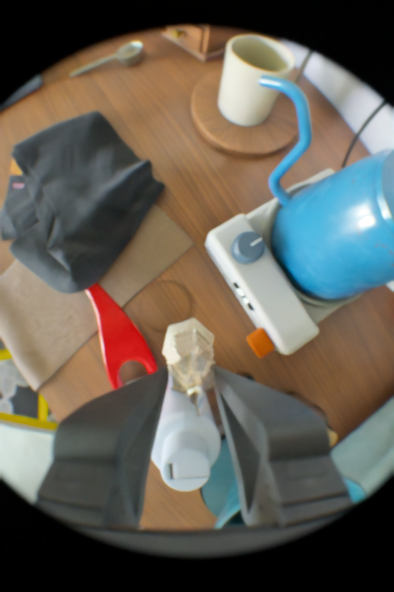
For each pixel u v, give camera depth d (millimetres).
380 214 155
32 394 1112
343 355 313
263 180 324
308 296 293
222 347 303
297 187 304
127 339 280
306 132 176
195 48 318
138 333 281
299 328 260
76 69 320
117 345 278
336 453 268
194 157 320
